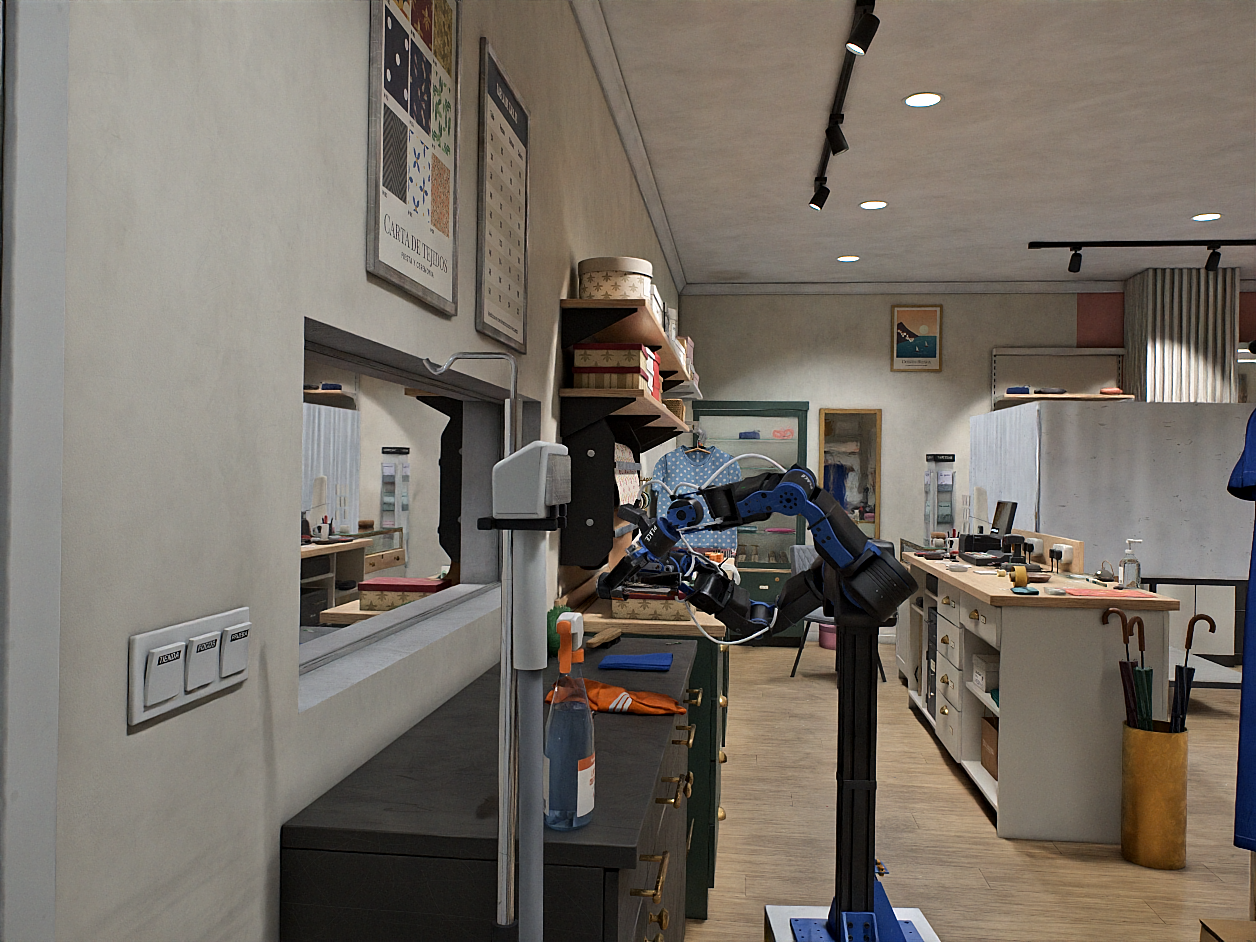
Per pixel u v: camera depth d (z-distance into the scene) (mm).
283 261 1309
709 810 3152
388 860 1306
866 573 1760
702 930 3075
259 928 1272
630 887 1412
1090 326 8270
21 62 817
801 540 8127
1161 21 3574
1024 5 3469
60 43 863
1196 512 5895
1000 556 5190
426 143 1855
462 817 1362
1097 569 5944
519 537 1016
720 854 3693
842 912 1911
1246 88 4168
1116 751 3863
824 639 8170
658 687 2212
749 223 6527
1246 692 1966
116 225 963
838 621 1875
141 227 1003
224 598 1174
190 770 1107
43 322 848
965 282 8320
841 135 4441
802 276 8229
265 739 1280
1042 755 3895
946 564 5179
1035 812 3898
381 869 1307
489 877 1290
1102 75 4058
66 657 901
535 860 1010
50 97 852
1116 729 3864
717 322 8630
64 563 897
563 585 3374
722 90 4278
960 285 8350
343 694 1528
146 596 1021
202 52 1109
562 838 1290
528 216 2688
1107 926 3146
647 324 3587
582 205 3637
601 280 3359
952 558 5525
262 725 1272
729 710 5958
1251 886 2401
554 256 3130
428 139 1866
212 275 1137
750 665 7381
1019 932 3095
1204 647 7642
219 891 1173
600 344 3270
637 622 3180
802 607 2112
